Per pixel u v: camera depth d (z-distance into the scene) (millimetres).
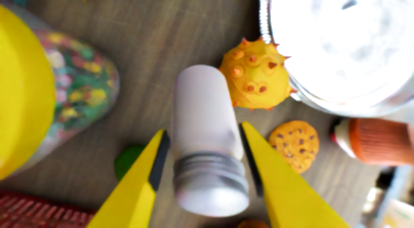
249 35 229
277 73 151
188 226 237
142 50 213
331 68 214
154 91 219
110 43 208
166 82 220
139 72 215
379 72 223
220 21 223
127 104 216
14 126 63
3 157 63
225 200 63
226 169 65
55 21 199
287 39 204
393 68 225
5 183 204
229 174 64
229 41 226
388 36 221
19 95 62
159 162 75
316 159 254
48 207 197
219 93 108
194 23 219
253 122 238
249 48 159
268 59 145
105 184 219
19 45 67
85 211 208
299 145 235
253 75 146
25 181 207
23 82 64
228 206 67
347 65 216
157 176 70
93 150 214
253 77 146
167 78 220
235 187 62
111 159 218
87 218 199
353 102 220
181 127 90
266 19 184
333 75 215
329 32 210
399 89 224
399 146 183
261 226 224
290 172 50
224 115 91
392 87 224
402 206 868
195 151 73
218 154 70
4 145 63
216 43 224
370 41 218
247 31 228
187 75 132
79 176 214
